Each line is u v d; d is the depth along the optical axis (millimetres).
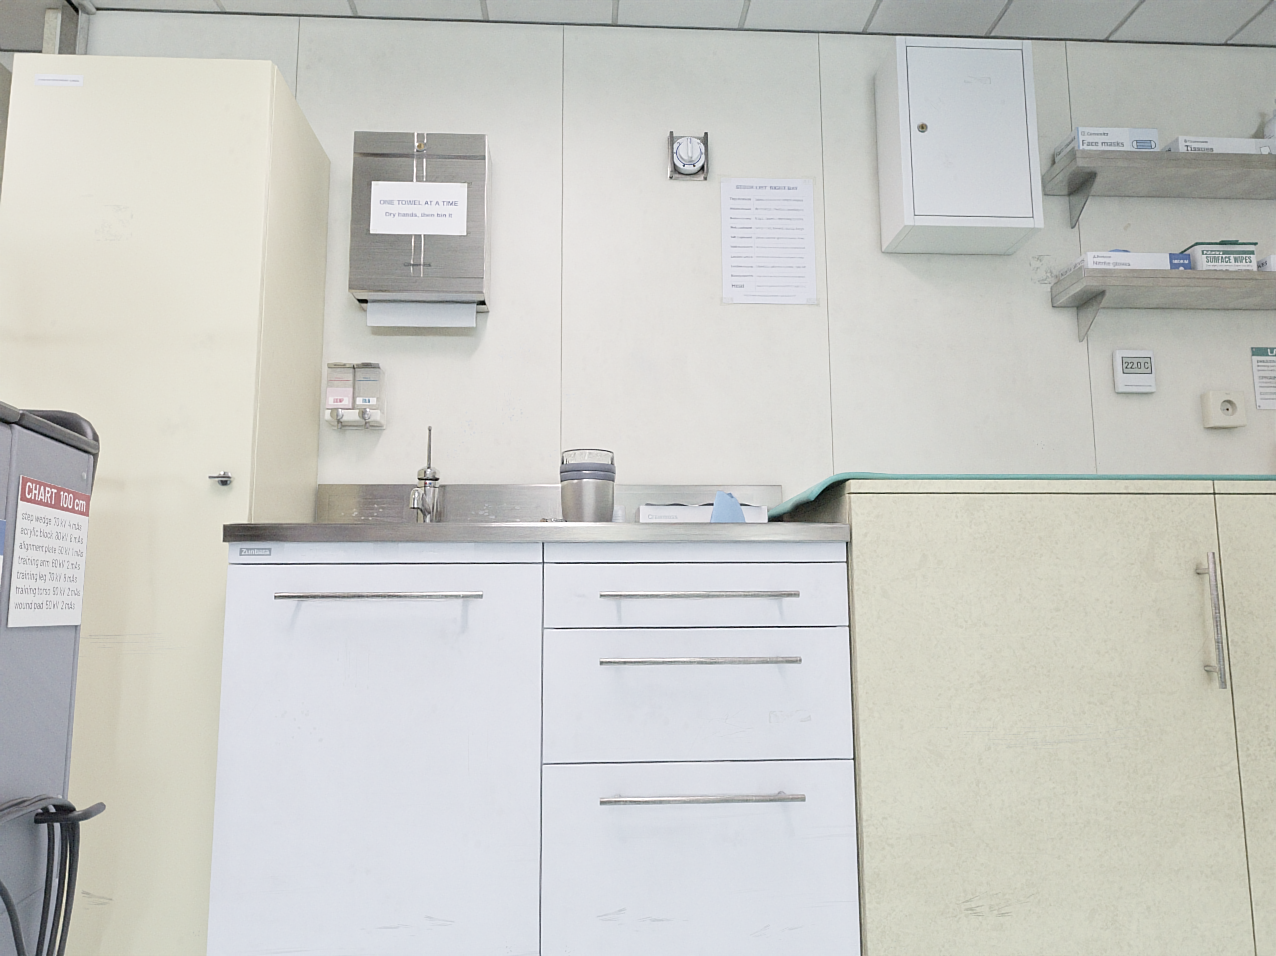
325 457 2018
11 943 927
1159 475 1595
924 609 1521
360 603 1480
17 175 1656
